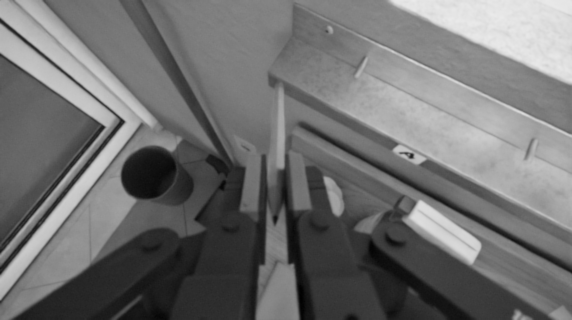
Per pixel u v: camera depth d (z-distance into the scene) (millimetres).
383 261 74
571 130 259
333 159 528
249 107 616
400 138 306
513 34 237
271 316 518
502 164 299
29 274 1281
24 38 843
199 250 80
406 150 314
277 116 175
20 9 732
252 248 74
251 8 341
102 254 1309
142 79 885
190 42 501
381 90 321
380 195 561
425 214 308
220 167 1283
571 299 507
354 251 79
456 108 302
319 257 71
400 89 321
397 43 275
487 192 303
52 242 1318
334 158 521
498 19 241
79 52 877
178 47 545
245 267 69
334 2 272
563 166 295
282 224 567
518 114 269
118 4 522
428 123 311
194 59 553
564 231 291
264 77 468
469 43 238
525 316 59
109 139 1345
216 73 555
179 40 517
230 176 110
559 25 240
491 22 240
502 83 254
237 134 854
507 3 245
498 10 243
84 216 1353
